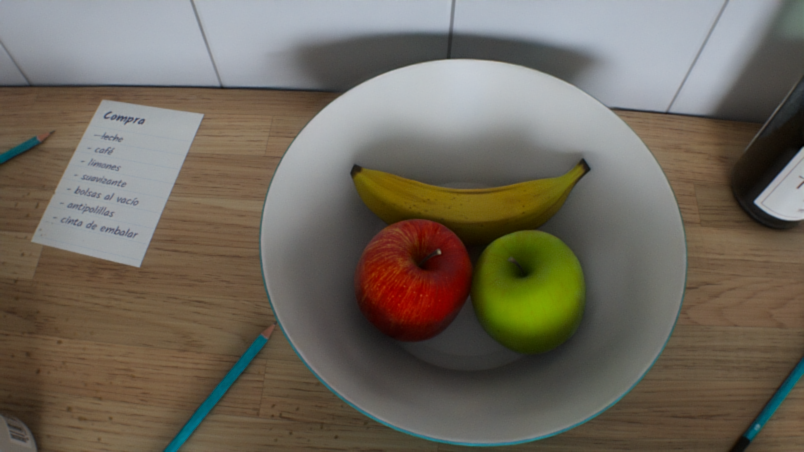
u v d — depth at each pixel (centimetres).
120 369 42.9
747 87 50.0
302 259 41.4
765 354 43.4
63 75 54.4
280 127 52.7
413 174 48.1
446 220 43.6
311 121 42.4
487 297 38.2
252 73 53.4
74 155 51.5
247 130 52.6
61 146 52.0
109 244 47.5
